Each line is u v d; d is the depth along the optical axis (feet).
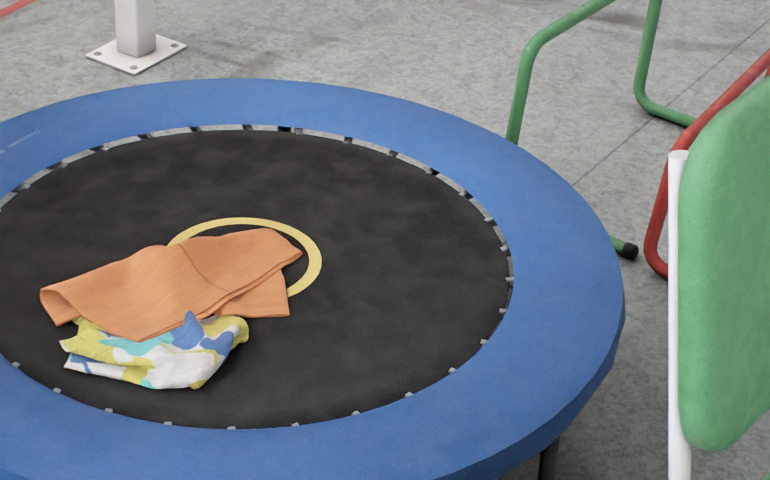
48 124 8.066
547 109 10.005
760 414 4.732
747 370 4.543
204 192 7.721
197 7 10.959
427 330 6.897
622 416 7.585
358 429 6.258
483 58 10.532
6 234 7.351
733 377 4.491
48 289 6.893
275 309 6.943
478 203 9.070
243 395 6.482
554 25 8.690
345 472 6.041
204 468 6.027
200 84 8.476
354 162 8.013
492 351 6.709
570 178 9.339
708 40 10.900
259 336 6.808
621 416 7.584
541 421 6.379
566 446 7.389
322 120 8.240
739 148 4.221
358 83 10.172
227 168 7.911
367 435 6.229
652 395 7.725
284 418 6.374
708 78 10.444
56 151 7.881
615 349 6.895
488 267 7.301
